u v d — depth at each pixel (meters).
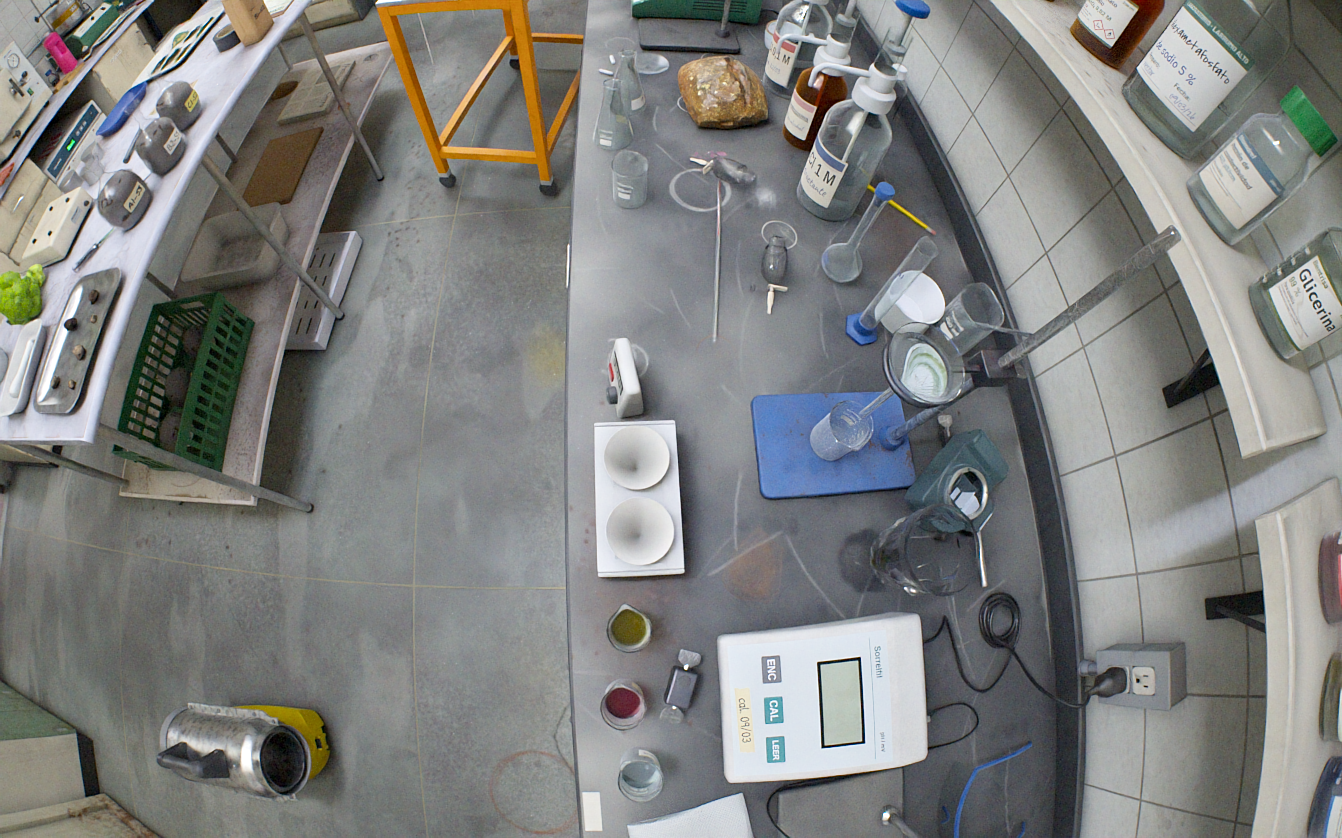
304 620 1.273
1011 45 0.534
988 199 0.677
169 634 1.184
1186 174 0.261
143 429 1.066
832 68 0.514
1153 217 0.251
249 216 1.062
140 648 1.142
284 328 1.306
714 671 0.515
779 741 0.448
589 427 0.605
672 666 0.515
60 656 1.040
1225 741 0.233
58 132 1.177
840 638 0.473
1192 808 0.238
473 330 1.639
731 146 0.787
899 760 0.414
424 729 1.200
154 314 1.105
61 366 0.579
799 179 0.769
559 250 1.766
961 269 0.729
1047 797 0.447
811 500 0.587
